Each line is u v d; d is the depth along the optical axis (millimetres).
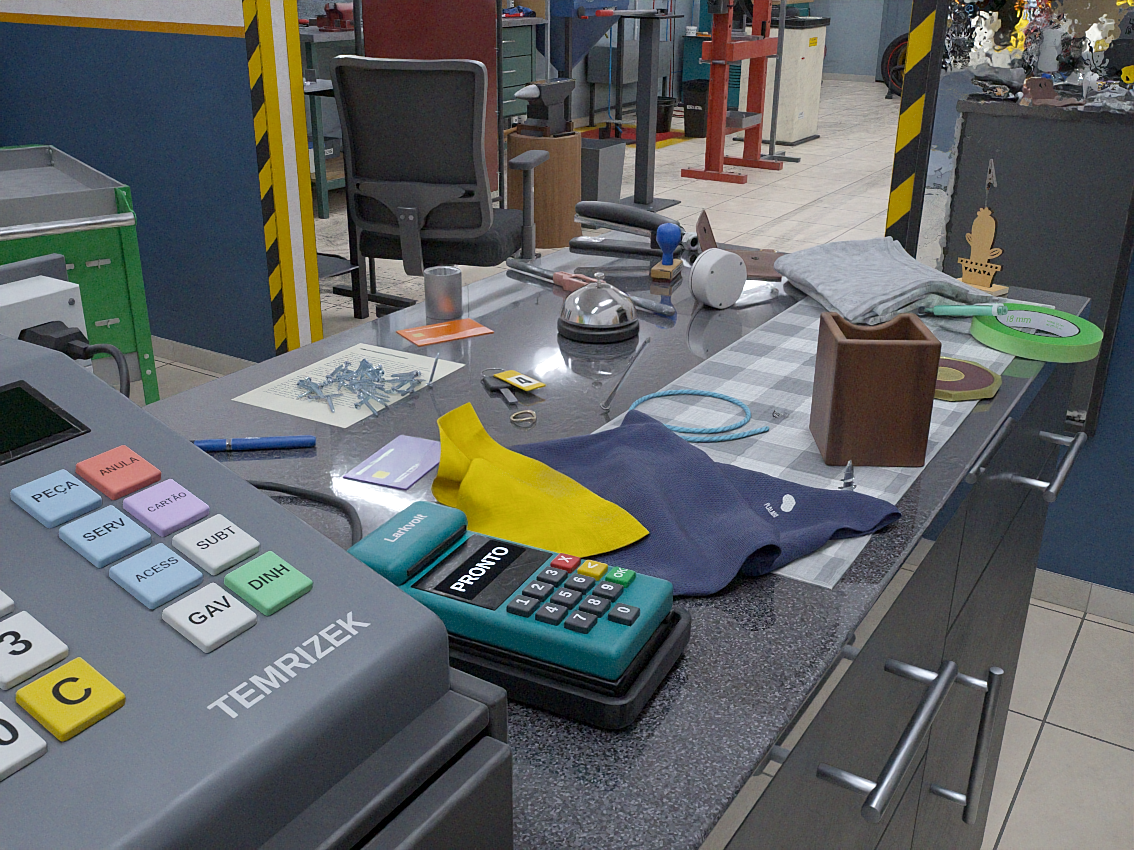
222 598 390
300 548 428
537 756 552
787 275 1300
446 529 648
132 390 3534
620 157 5640
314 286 3507
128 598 384
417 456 873
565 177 5183
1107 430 2251
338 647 391
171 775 331
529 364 1073
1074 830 1797
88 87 3572
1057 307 1264
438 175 3406
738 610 676
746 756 553
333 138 6366
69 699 338
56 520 402
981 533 997
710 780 537
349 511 778
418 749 395
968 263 1319
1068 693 2130
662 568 709
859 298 1188
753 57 6765
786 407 975
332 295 4522
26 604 370
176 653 370
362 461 867
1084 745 1990
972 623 1068
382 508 794
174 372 3687
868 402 842
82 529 400
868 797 642
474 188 3402
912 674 756
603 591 601
